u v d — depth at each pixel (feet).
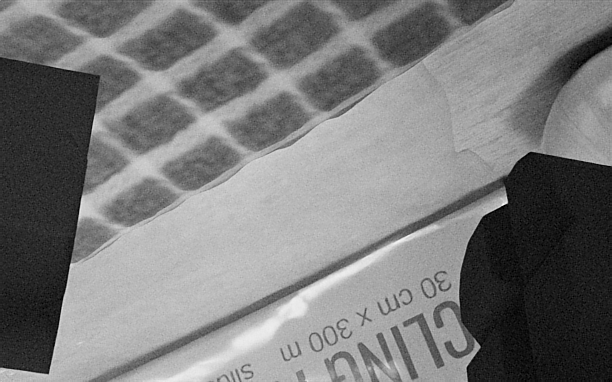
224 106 0.446
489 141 1.243
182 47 0.411
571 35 1.046
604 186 0.241
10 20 0.386
